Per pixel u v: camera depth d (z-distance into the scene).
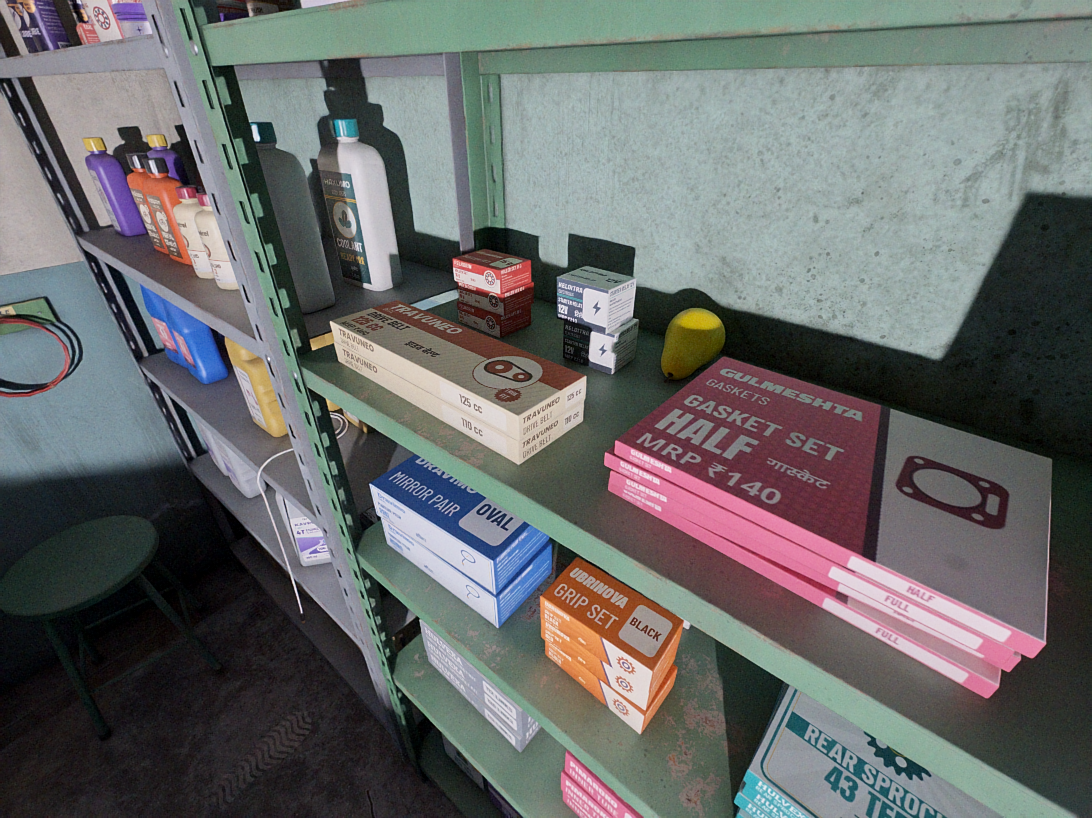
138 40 0.501
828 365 0.554
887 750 0.455
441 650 0.879
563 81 0.613
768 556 0.330
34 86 1.039
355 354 0.560
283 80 0.981
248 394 0.990
